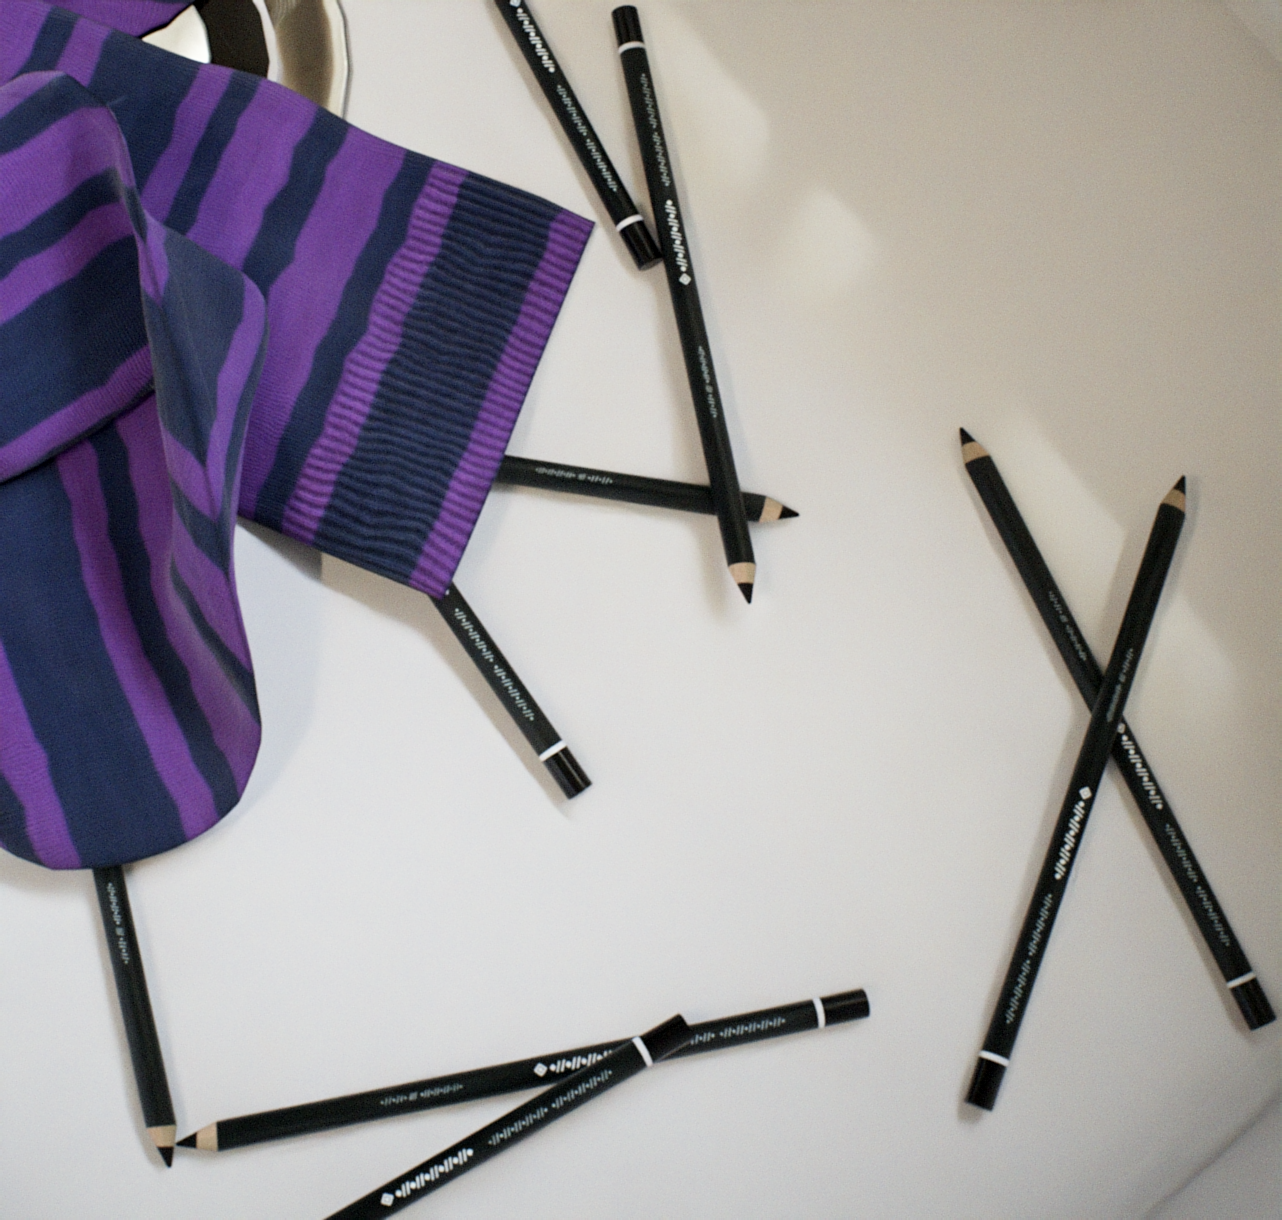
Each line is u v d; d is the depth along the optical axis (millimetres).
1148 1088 448
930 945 453
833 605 471
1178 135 505
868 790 461
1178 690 471
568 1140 439
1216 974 455
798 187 495
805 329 487
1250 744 468
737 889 454
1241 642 474
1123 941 456
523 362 477
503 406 472
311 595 464
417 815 454
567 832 455
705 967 449
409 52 498
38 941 442
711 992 448
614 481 470
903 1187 440
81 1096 435
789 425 481
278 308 466
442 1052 442
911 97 503
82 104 448
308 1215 432
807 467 478
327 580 465
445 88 496
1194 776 466
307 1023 441
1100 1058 449
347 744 457
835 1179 440
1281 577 479
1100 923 456
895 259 492
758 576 471
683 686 464
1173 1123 447
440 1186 429
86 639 453
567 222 487
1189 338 492
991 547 476
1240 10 514
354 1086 439
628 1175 437
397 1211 427
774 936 452
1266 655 474
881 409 483
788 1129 442
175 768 447
